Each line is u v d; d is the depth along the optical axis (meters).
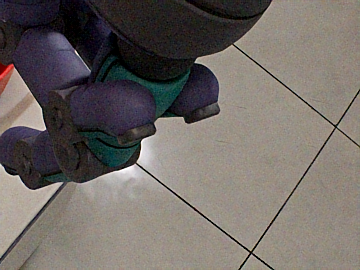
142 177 1.551
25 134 0.161
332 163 1.684
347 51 1.798
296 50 1.757
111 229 1.498
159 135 1.592
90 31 0.138
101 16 0.106
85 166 0.134
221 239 1.554
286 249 1.586
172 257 1.513
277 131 1.672
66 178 0.147
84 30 0.139
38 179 0.152
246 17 0.100
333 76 1.762
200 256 1.530
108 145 0.130
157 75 0.115
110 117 0.113
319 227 1.624
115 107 0.112
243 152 1.632
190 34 0.101
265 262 1.564
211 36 0.102
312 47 1.773
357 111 1.749
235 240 1.561
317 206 1.639
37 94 0.127
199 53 0.106
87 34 0.138
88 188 1.512
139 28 0.102
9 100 0.594
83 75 0.127
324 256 1.605
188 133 1.611
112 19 0.104
